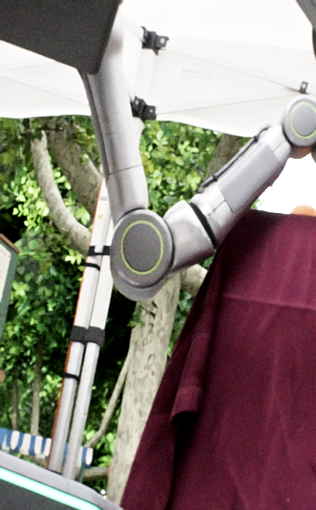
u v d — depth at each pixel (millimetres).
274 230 2048
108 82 1996
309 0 1646
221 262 2062
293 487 1909
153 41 5220
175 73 5207
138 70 5246
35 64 5523
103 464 43827
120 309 28968
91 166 11855
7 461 1374
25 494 1387
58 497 1422
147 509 1998
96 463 47110
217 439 1993
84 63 1907
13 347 28452
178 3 5102
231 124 5049
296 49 5004
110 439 44188
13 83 5612
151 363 12137
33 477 1394
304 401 1940
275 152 2009
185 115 5125
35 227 26855
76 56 1892
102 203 5158
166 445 2012
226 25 5079
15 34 1883
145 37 5198
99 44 1832
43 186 13857
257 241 2056
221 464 1978
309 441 1918
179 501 1991
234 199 1990
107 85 1996
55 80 5498
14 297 28250
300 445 1922
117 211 1967
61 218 13509
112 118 1988
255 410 1976
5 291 4974
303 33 4922
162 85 5225
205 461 1992
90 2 1721
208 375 2028
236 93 5073
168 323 12273
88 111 5384
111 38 1999
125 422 12048
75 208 13880
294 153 2040
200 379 1995
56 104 5462
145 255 1938
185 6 5098
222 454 1982
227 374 2015
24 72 5598
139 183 1974
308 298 1988
